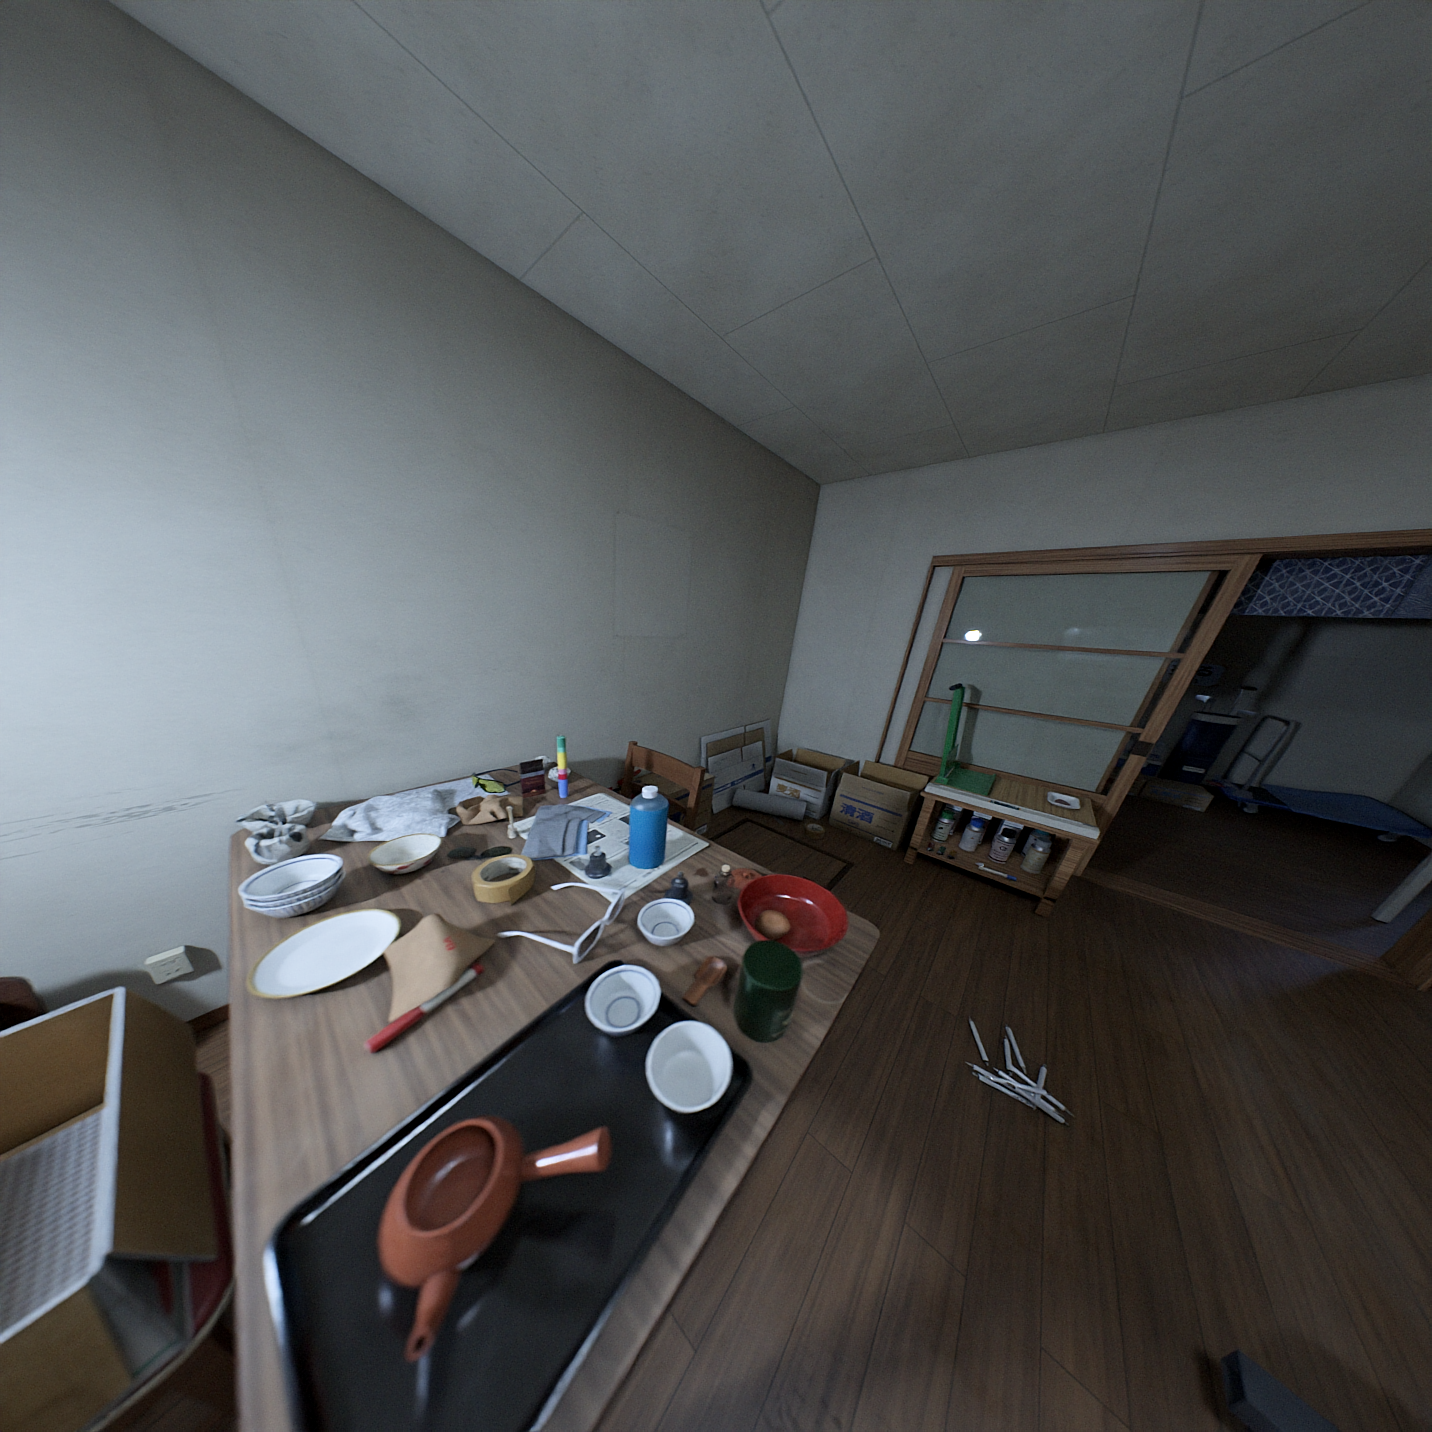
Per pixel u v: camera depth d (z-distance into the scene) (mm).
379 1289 305
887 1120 893
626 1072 461
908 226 811
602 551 1399
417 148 724
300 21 574
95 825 778
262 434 780
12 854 720
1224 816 2672
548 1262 323
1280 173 685
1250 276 875
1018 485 1744
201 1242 398
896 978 1263
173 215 647
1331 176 685
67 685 708
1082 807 1658
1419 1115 966
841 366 1252
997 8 524
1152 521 1522
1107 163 685
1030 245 835
